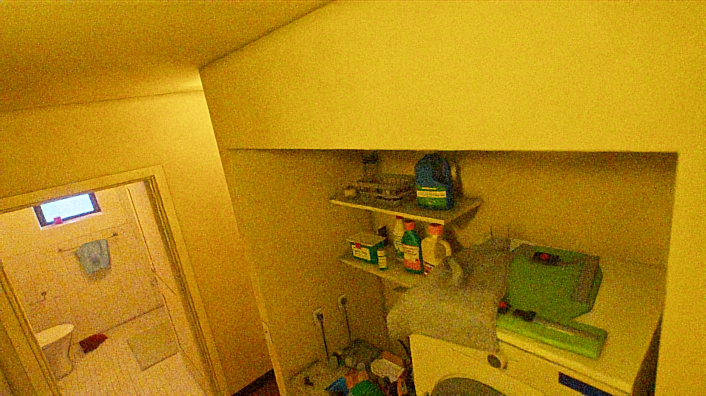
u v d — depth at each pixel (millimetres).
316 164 1900
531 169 1393
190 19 793
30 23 655
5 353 2012
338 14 828
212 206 2702
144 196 2639
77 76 1258
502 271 1148
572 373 783
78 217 4313
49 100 1781
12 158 1948
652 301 928
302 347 1968
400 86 753
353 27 804
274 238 1780
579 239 1333
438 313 1038
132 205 3118
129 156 2312
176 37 933
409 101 747
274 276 1803
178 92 2440
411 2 676
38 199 2027
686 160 447
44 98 1680
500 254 1269
